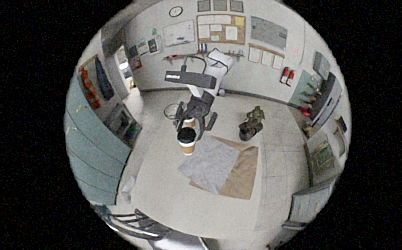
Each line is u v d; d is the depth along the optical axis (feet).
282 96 5.508
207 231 0.503
